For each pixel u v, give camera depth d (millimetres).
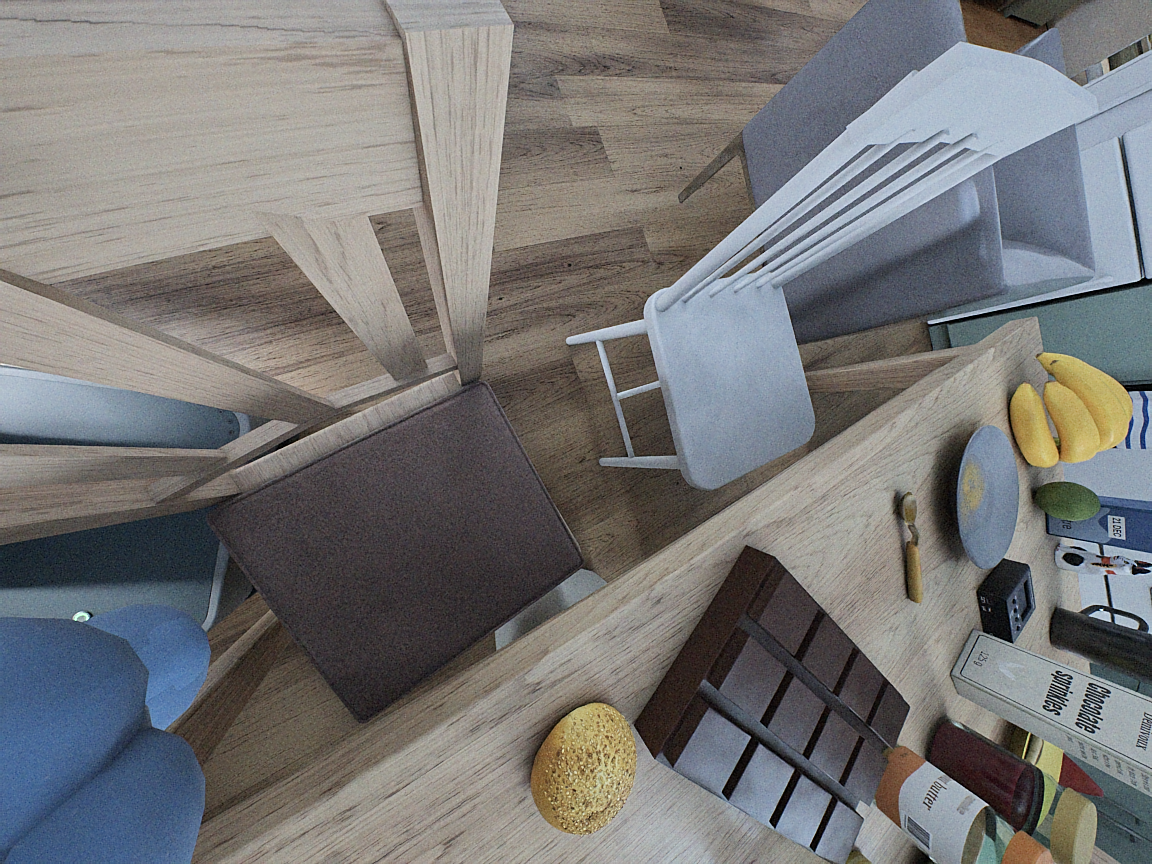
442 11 84
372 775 172
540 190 998
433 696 208
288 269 766
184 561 505
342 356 805
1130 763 279
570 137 1037
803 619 243
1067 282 689
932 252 607
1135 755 281
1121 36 2556
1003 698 356
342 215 136
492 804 194
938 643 388
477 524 479
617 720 206
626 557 1081
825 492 310
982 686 373
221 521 377
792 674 240
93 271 110
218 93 78
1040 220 770
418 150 118
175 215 104
